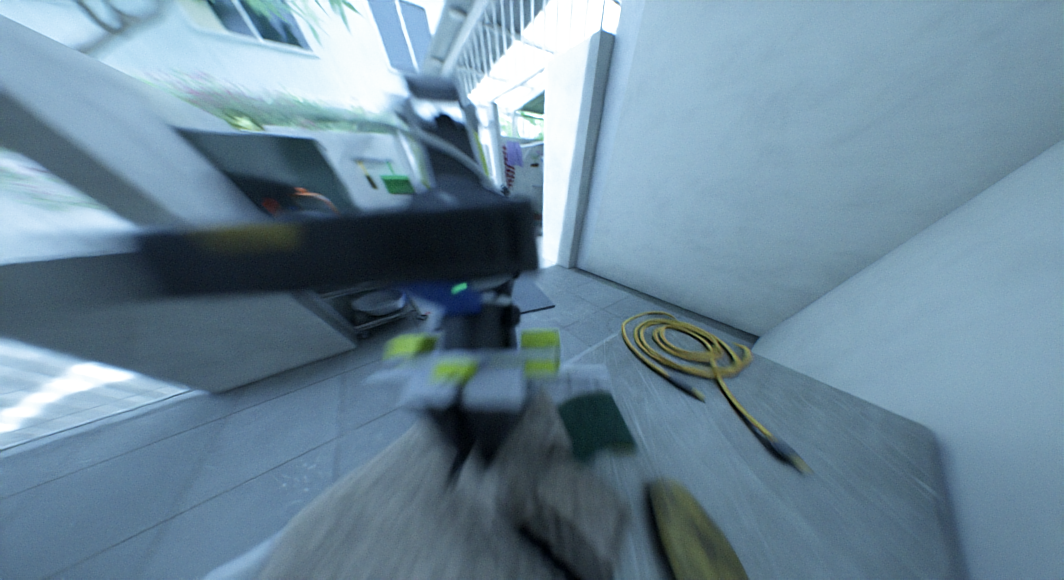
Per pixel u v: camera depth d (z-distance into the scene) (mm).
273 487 641
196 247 51
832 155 762
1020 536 136
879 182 718
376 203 2011
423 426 211
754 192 958
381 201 2023
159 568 508
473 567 136
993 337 251
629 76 1110
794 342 731
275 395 920
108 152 517
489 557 140
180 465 695
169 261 52
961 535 153
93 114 536
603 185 1530
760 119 848
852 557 142
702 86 927
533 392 143
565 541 144
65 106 486
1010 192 491
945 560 141
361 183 1864
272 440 759
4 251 1901
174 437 772
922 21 565
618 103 1209
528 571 128
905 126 644
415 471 175
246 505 606
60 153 463
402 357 161
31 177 1777
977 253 399
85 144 479
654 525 157
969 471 176
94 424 819
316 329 998
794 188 864
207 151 864
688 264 1332
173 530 564
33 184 1798
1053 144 521
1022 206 415
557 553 138
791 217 908
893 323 413
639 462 191
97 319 628
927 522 156
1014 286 286
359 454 716
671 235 1328
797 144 809
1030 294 260
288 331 936
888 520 157
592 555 141
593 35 1059
